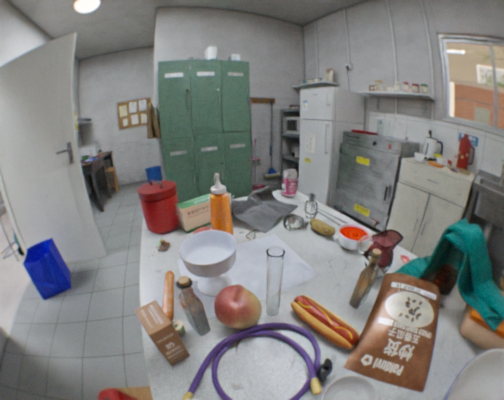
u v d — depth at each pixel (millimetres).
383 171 1560
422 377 157
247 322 291
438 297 266
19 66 590
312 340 280
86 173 2207
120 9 1388
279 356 265
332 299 372
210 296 392
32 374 327
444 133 1298
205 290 398
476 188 815
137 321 994
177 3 1662
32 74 713
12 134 778
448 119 1246
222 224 554
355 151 1807
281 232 630
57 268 1009
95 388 494
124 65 2849
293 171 875
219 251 421
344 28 1916
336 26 2008
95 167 2351
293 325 312
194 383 206
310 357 257
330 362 222
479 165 1015
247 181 2597
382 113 1912
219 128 2207
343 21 1873
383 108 1886
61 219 1249
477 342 149
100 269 1392
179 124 1997
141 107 3319
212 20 2021
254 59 2491
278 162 3262
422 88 1252
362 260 477
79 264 1400
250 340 297
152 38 2581
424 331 218
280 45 2552
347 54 2061
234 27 2182
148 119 1825
